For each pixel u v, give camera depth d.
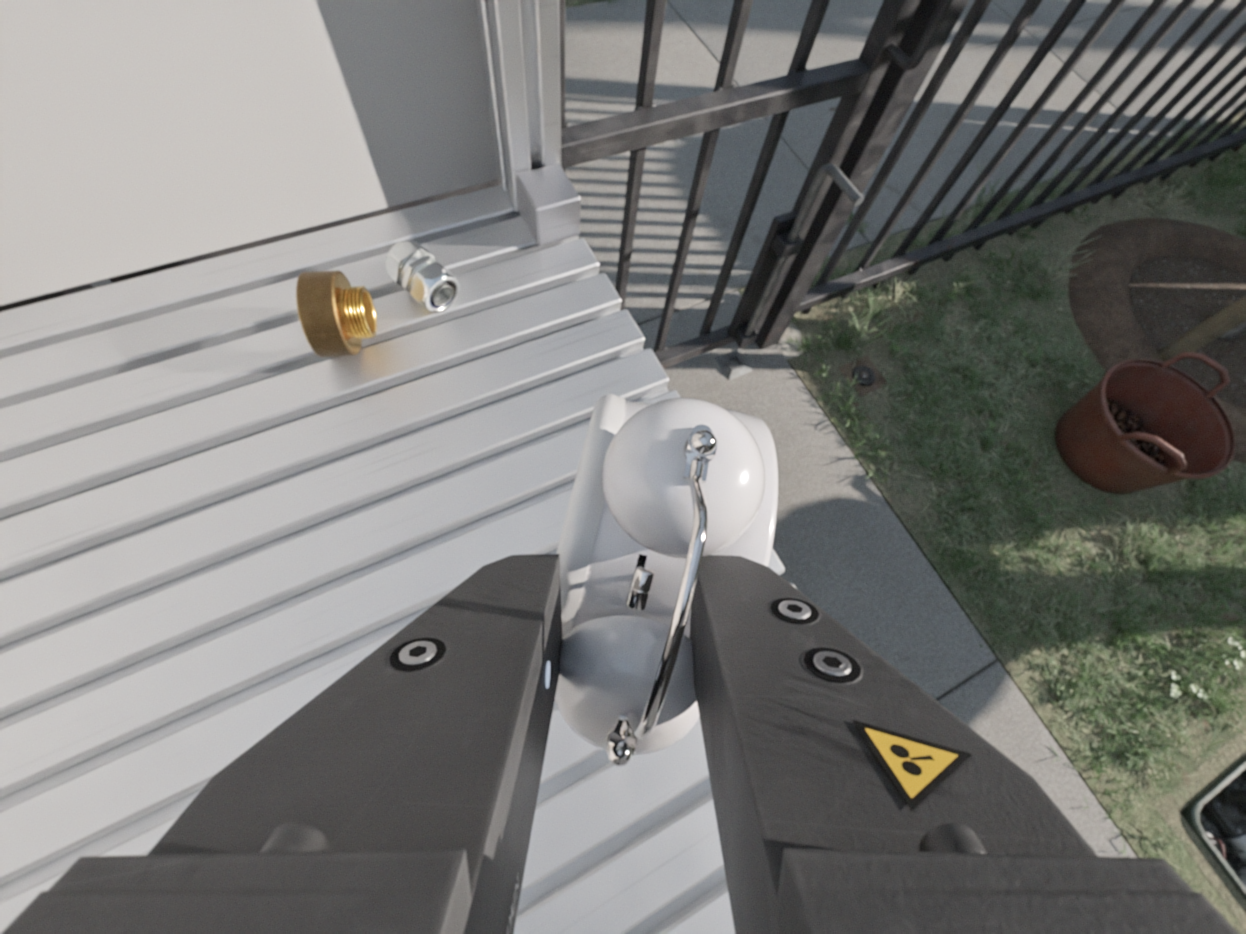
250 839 0.058
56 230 0.351
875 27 0.728
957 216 1.323
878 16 0.719
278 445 0.354
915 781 0.065
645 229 1.464
